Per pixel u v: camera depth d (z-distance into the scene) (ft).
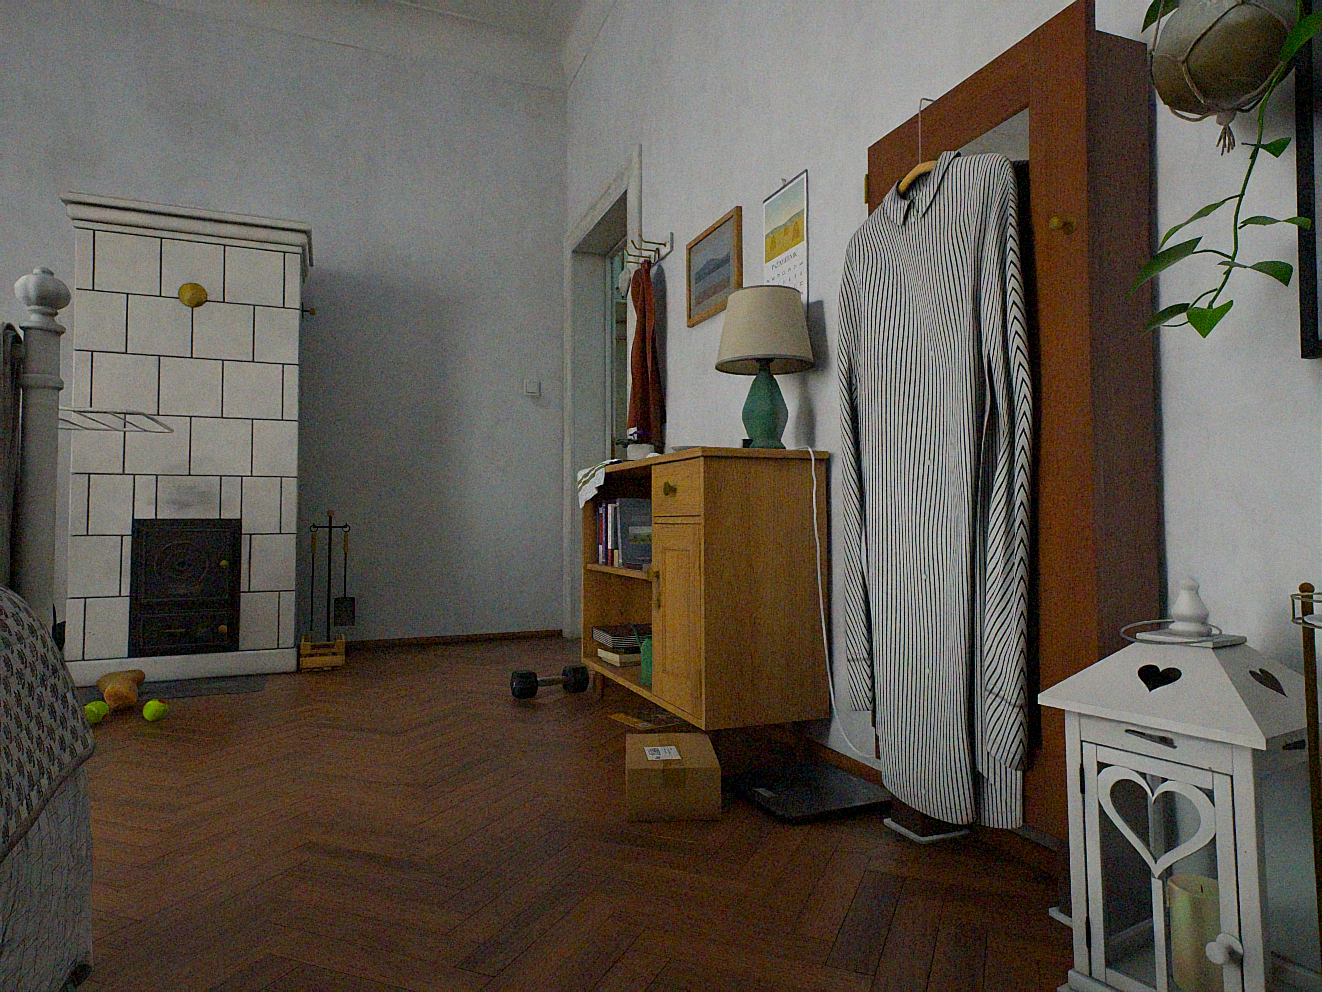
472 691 9.993
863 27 6.741
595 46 13.657
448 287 14.318
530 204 14.922
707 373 9.417
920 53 6.082
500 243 14.688
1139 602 4.155
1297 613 3.689
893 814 5.559
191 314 11.087
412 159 14.188
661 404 10.651
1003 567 4.394
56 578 12.090
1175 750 3.216
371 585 13.651
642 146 11.517
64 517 12.155
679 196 10.258
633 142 11.867
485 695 9.754
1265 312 3.830
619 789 6.317
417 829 5.528
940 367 5.022
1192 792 3.165
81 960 3.023
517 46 14.708
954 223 4.766
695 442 9.701
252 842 5.345
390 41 14.095
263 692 10.037
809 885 4.660
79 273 10.645
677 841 5.294
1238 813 3.034
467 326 14.410
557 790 6.299
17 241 12.098
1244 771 3.019
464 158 14.517
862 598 5.489
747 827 5.532
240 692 10.019
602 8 13.170
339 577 13.476
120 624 10.646
